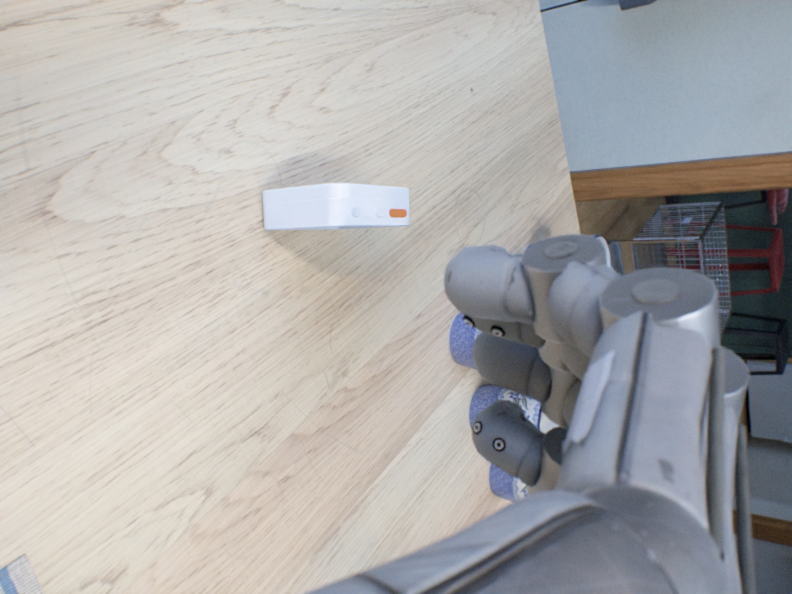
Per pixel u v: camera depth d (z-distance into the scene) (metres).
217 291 0.487
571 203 0.992
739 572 0.091
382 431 0.646
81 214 0.404
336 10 0.578
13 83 0.371
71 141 0.398
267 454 0.529
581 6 1.318
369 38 0.614
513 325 0.148
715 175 1.316
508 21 0.824
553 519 0.060
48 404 0.392
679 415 0.078
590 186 1.474
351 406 0.608
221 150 0.486
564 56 1.385
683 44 1.250
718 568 0.062
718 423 0.081
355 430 0.614
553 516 0.061
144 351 0.441
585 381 0.087
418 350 0.690
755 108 1.234
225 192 0.490
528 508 0.063
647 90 1.326
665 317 0.091
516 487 0.781
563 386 0.159
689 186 1.356
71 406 0.403
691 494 0.068
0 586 0.370
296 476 0.555
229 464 0.499
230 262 0.495
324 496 0.583
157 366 0.449
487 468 0.812
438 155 0.709
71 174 0.399
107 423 0.421
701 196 3.898
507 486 0.789
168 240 0.453
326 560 0.587
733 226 3.541
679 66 1.272
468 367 0.736
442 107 0.713
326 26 0.569
